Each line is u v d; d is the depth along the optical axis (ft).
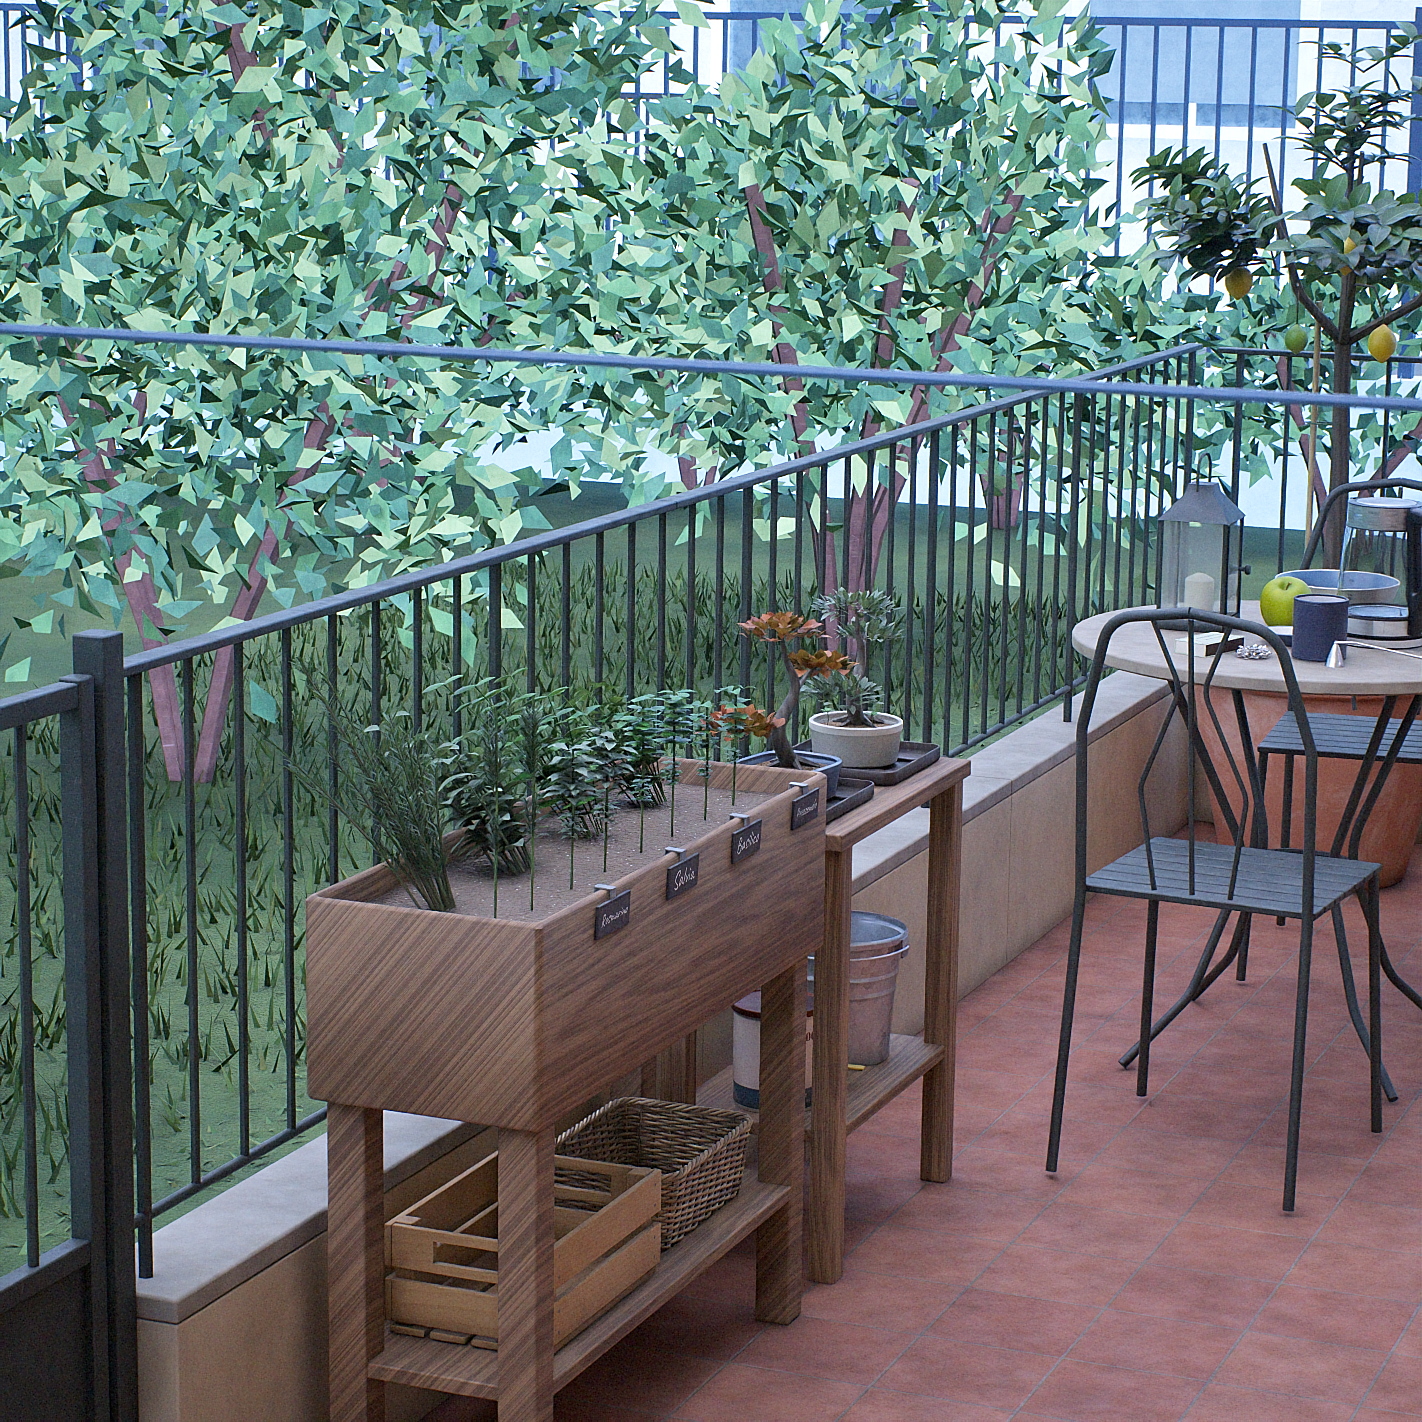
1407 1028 20.279
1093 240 31.150
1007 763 21.786
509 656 31.785
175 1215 16.844
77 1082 12.122
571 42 36.237
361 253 26.433
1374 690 18.082
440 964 12.719
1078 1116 18.546
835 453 18.461
